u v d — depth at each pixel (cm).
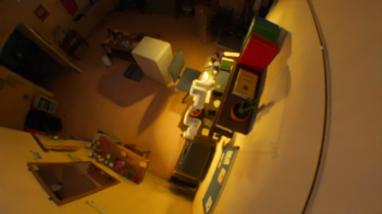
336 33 20.6
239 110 68.9
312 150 24.3
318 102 26.9
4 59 189.6
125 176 148.4
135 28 312.1
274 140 44.8
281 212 24.4
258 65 83.2
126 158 154.3
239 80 82.8
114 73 275.5
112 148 157.1
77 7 216.2
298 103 36.7
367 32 10.0
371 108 10.6
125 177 148.7
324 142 21.2
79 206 58.1
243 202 45.7
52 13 161.5
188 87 212.9
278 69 61.1
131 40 231.0
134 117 249.5
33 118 198.8
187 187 175.0
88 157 141.6
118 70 277.2
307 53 36.0
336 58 21.3
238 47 230.2
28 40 272.4
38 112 225.0
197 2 274.2
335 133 18.7
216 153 155.5
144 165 151.4
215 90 170.8
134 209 91.9
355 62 14.8
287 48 54.5
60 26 204.0
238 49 229.1
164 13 307.3
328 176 16.6
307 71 34.8
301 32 41.7
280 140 40.8
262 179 41.4
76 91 266.8
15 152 46.3
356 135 13.1
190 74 219.1
